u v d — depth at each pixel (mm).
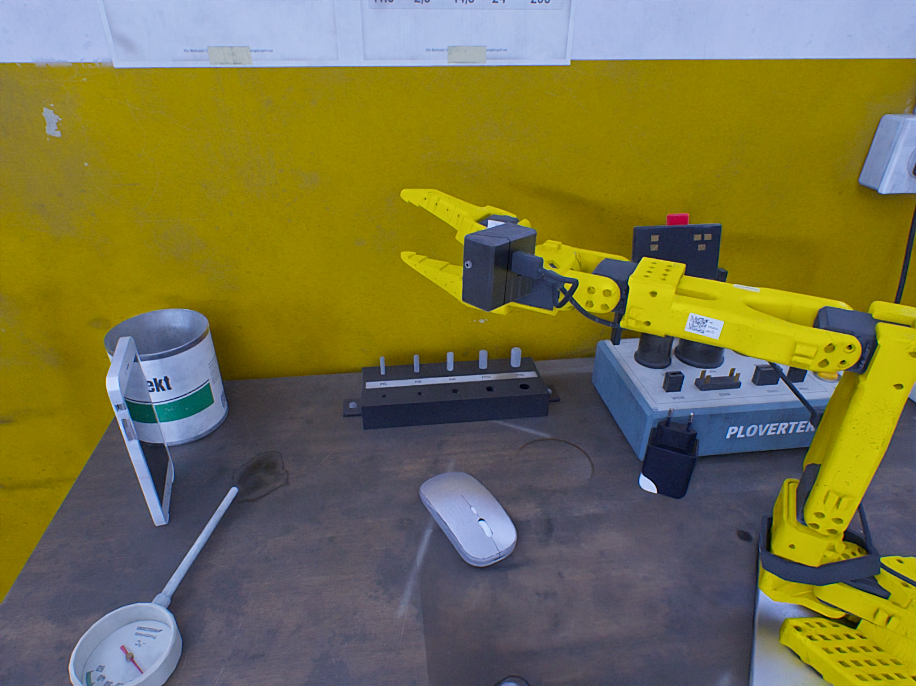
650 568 486
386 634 434
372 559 492
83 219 626
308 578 476
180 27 548
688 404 573
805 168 701
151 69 563
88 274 657
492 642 429
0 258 636
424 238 685
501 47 591
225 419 657
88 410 746
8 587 884
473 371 687
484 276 328
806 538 381
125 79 565
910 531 521
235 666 412
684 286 379
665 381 591
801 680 397
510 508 543
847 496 348
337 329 732
